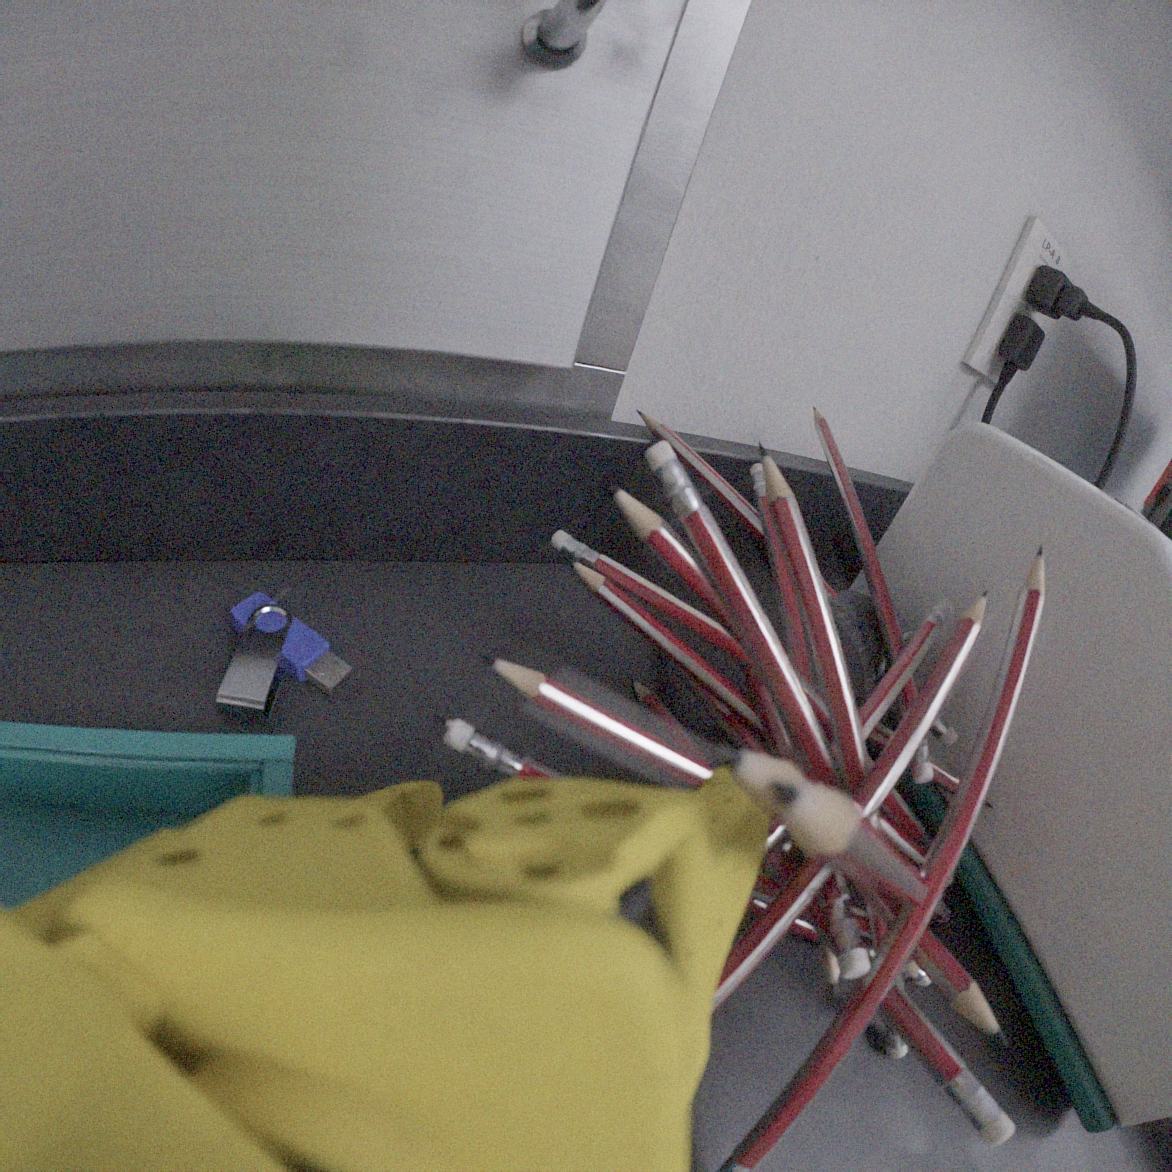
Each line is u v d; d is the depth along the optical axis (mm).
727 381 246
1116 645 112
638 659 221
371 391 193
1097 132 170
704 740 196
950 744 155
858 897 154
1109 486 493
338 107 106
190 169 101
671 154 161
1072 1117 84
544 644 213
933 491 180
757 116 158
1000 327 260
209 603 176
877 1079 103
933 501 181
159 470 159
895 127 167
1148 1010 74
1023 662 99
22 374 125
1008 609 150
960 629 125
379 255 143
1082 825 114
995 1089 97
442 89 112
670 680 217
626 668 215
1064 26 121
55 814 96
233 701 140
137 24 64
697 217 185
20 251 89
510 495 222
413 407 190
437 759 160
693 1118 92
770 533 186
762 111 156
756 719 166
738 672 232
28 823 90
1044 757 132
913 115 163
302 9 81
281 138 107
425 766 157
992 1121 54
